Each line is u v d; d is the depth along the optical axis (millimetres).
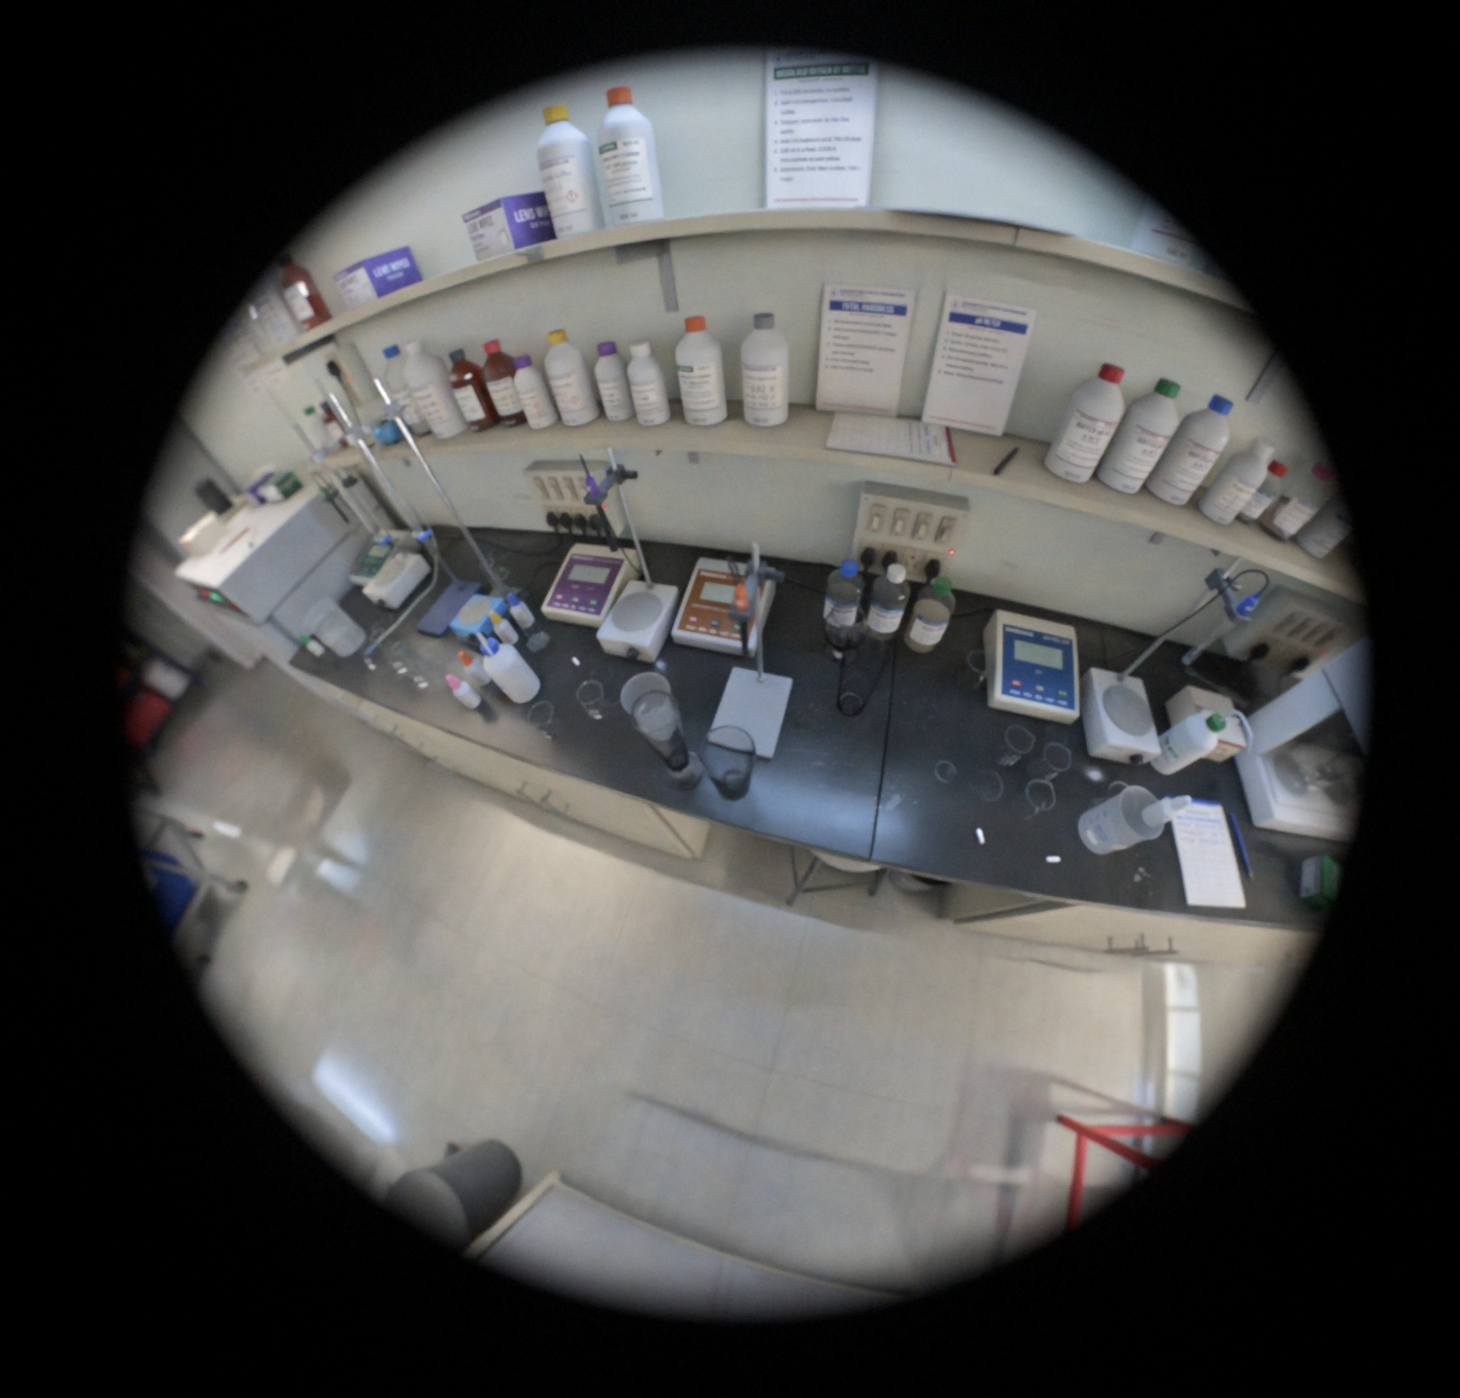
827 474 844
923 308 537
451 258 597
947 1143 926
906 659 866
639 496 1031
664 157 435
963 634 895
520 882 1477
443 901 1431
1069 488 543
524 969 1297
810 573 1030
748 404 652
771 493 923
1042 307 474
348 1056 1072
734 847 1527
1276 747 602
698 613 900
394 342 769
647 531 1127
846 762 746
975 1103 982
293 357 690
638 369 625
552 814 1632
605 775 759
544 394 721
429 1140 944
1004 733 753
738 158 424
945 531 787
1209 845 573
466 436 804
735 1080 1091
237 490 1477
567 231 450
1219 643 799
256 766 1818
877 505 803
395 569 1084
